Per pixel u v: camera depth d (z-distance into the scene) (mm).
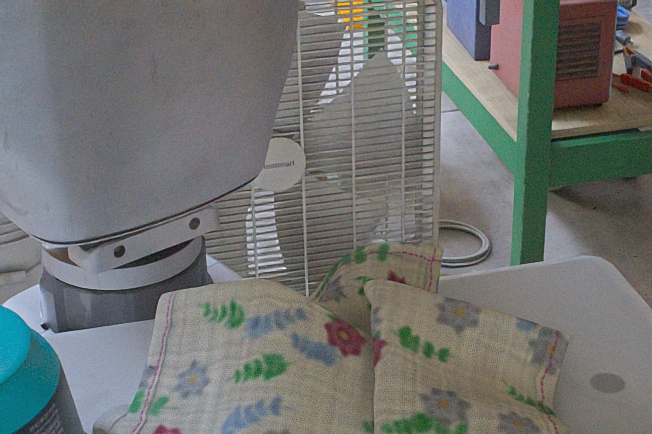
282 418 453
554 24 2023
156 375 486
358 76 2031
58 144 594
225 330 482
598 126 2179
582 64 2184
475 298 561
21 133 586
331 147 2048
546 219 2410
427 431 449
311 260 2099
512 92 2274
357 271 532
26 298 732
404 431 446
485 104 2280
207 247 2041
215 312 487
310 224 2103
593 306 553
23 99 578
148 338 539
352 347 479
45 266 702
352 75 1965
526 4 2027
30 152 591
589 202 2464
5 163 595
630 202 2461
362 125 2007
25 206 615
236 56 633
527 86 2068
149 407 476
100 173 613
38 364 428
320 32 1947
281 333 473
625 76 2315
